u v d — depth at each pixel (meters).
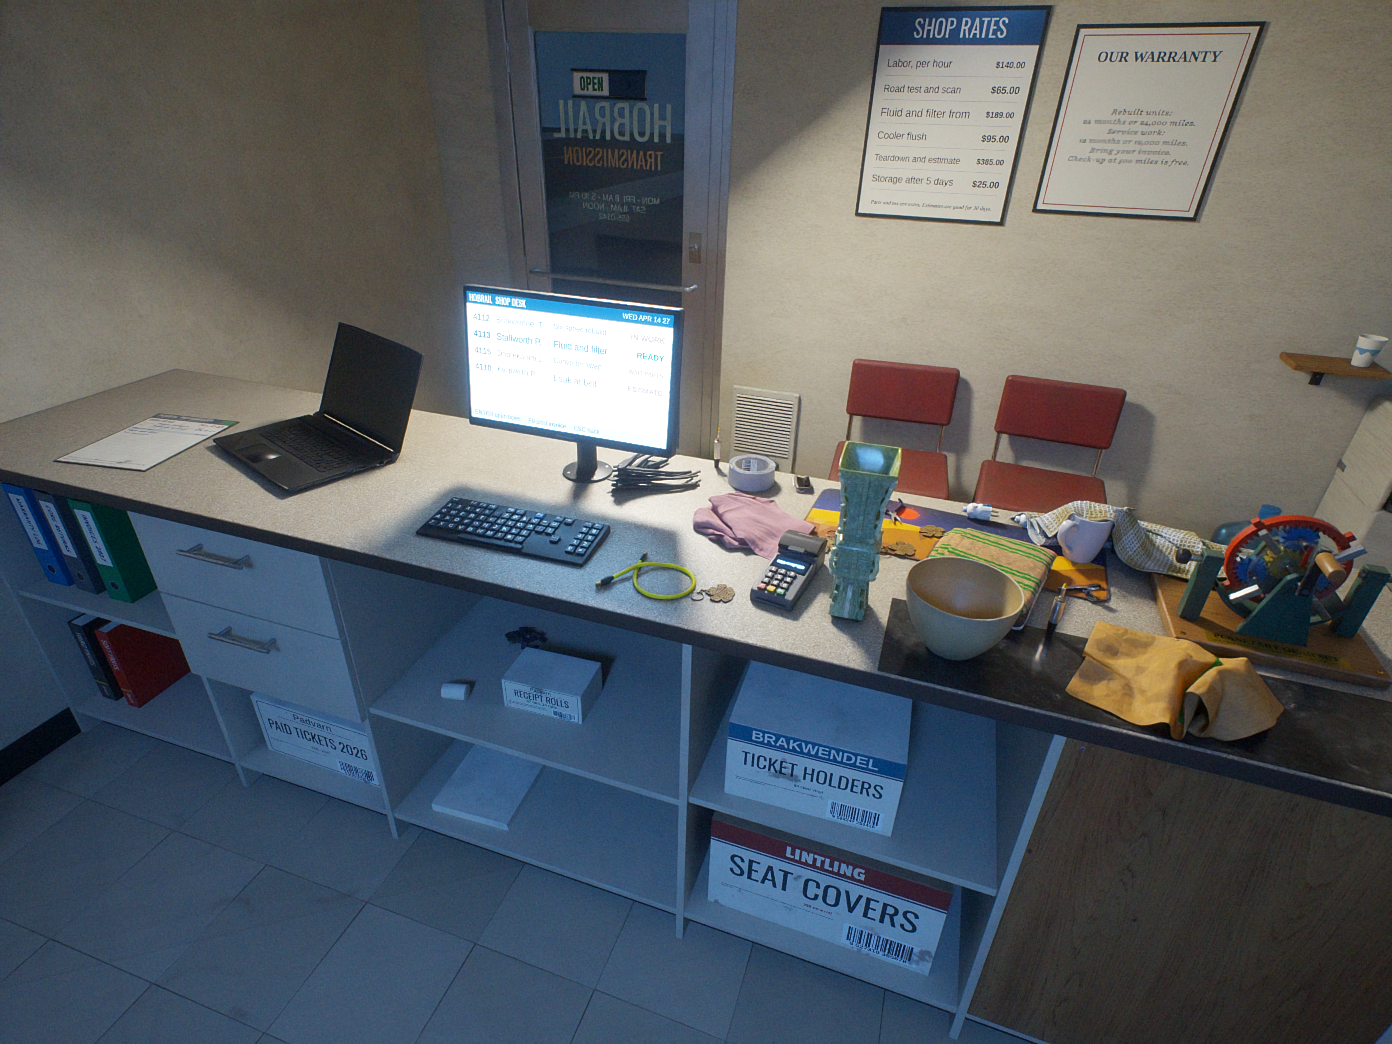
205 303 2.422
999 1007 1.525
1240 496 2.898
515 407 1.680
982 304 2.876
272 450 1.826
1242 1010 1.320
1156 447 2.912
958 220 2.765
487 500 1.673
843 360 3.149
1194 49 2.350
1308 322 2.579
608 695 1.835
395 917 1.817
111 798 2.099
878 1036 1.618
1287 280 2.544
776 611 1.341
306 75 2.624
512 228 3.355
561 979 1.700
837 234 2.929
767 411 3.335
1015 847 1.317
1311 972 1.235
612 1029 1.614
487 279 3.523
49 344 2.035
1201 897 1.238
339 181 2.834
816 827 1.498
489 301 1.612
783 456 3.405
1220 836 1.173
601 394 1.601
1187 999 1.350
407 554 1.472
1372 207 2.393
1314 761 1.071
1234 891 1.211
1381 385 2.596
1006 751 1.561
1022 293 2.815
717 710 1.675
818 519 1.631
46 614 2.133
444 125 3.247
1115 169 2.548
